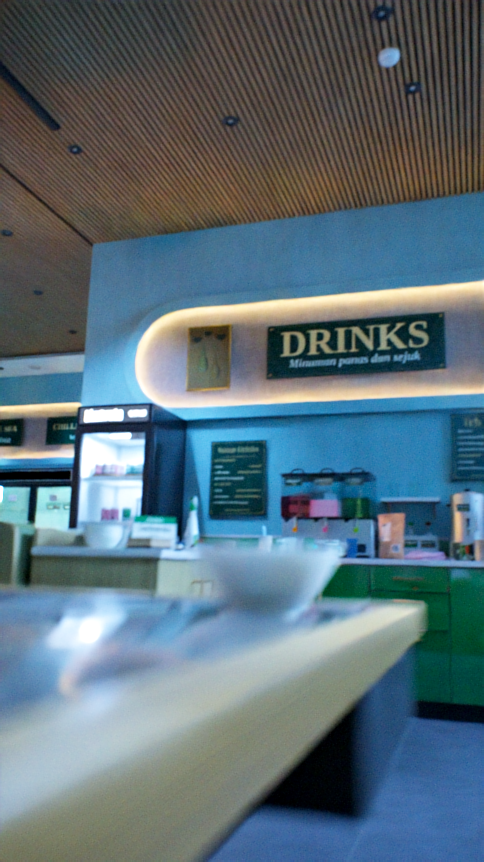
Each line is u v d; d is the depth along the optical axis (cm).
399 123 434.2
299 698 24.3
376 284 515.0
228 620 45.9
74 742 12.6
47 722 14.2
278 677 22.4
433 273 503.1
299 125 439.1
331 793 44.7
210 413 536.9
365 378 509.7
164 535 237.5
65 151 476.7
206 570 54.1
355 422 506.2
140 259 591.0
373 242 528.4
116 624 39.9
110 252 601.9
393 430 496.5
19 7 352.9
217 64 389.2
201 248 574.4
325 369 517.9
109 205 543.0
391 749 57.7
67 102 424.0
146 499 475.9
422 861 197.8
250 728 19.0
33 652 25.8
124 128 447.4
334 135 448.0
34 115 437.2
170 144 465.4
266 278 550.6
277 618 49.5
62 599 72.1
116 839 12.0
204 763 15.8
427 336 498.7
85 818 11.1
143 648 28.2
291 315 537.5
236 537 515.6
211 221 563.0
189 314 565.6
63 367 962.8
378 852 203.3
